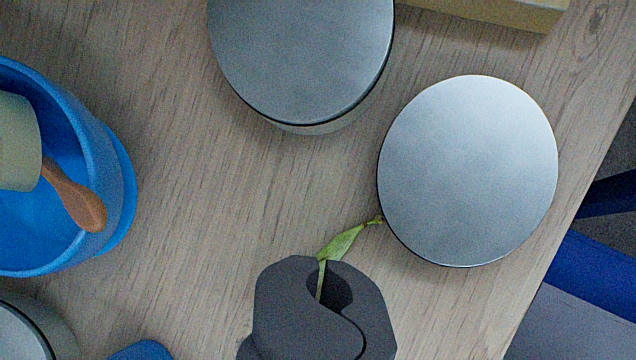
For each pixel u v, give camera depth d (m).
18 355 0.310
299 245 0.311
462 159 0.260
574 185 0.290
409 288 0.313
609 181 0.523
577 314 0.835
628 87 0.274
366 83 0.254
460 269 0.308
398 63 0.280
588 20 0.267
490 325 0.315
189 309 0.328
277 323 0.192
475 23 0.272
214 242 0.315
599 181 0.553
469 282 0.309
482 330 0.317
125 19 0.285
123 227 0.314
